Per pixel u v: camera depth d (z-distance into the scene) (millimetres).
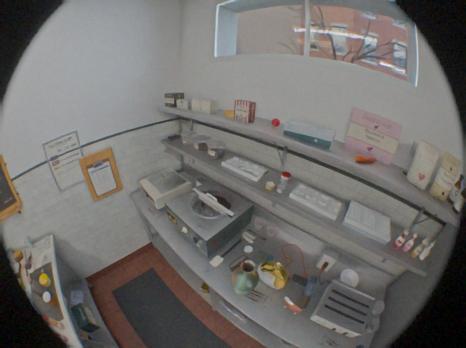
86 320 704
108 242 1470
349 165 558
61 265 1010
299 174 1021
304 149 675
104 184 1273
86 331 657
